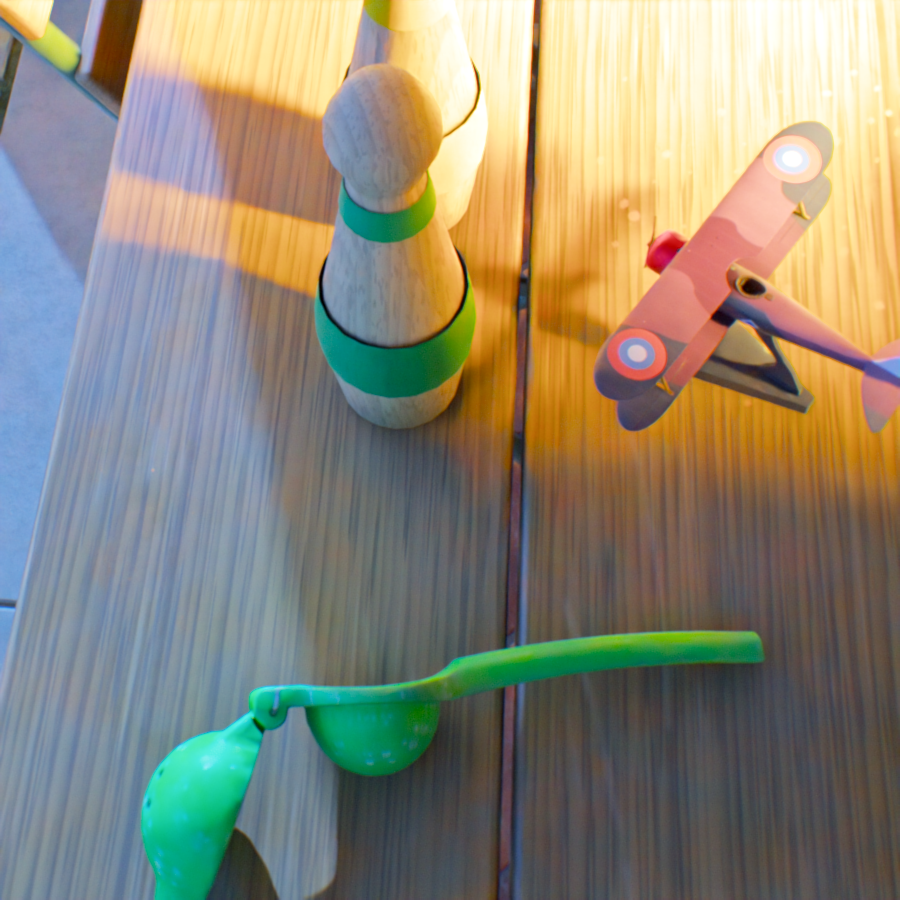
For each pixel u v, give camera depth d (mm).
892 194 728
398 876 594
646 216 734
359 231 562
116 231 757
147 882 601
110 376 715
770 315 631
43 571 669
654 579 643
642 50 785
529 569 650
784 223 669
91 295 739
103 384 713
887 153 740
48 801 619
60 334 1605
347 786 612
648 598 640
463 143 670
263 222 752
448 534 661
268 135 779
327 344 634
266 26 816
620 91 773
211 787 557
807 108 758
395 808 606
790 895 580
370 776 613
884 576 637
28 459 1535
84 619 656
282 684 634
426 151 518
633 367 612
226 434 695
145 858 605
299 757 619
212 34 816
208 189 765
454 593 648
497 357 702
